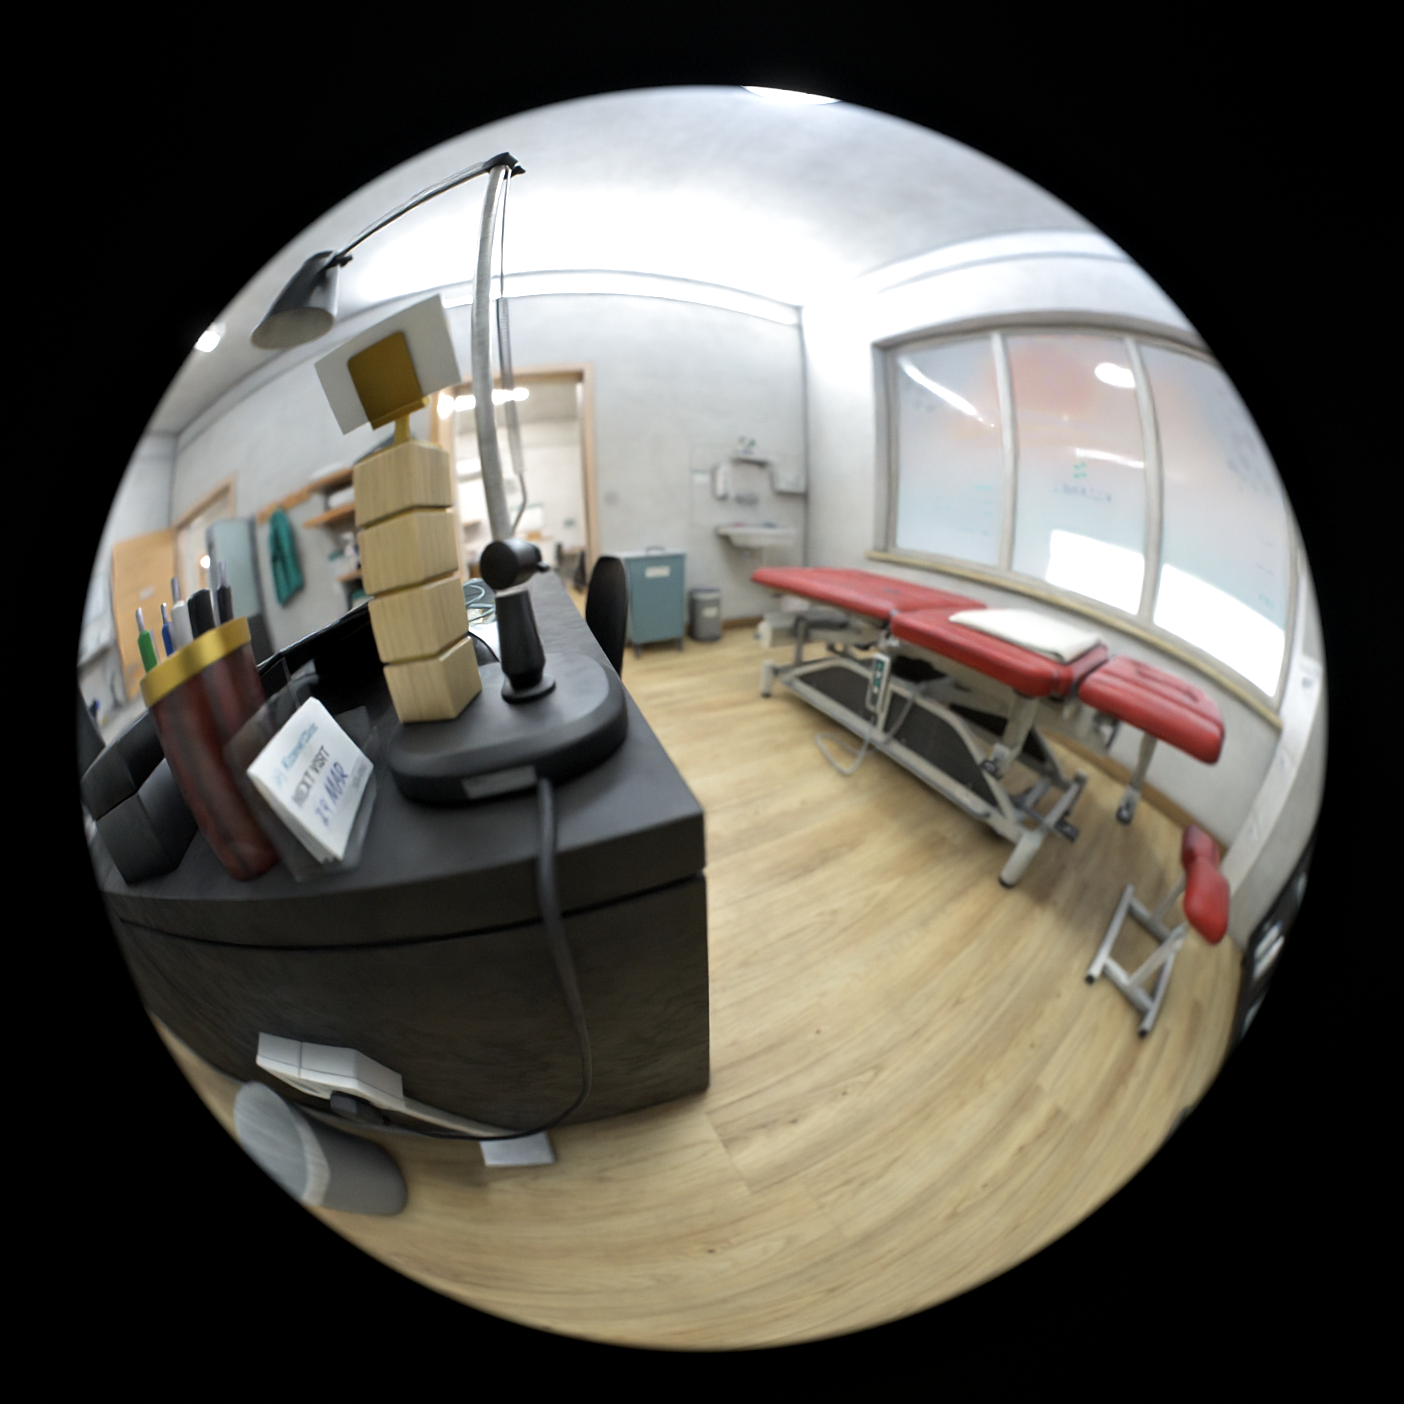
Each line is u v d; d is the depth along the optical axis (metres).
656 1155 0.367
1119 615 1.087
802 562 3.232
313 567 1.621
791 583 1.506
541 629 0.454
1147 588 0.882
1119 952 0.481
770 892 0.935
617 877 0.156
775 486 2.753
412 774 0.146
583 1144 0.372
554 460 5.479
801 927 0.832
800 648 1.850
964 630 0.783
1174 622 0.778
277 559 1.368
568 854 0.141
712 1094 0.486
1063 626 0.928
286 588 1.500
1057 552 1.359
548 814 0.147
